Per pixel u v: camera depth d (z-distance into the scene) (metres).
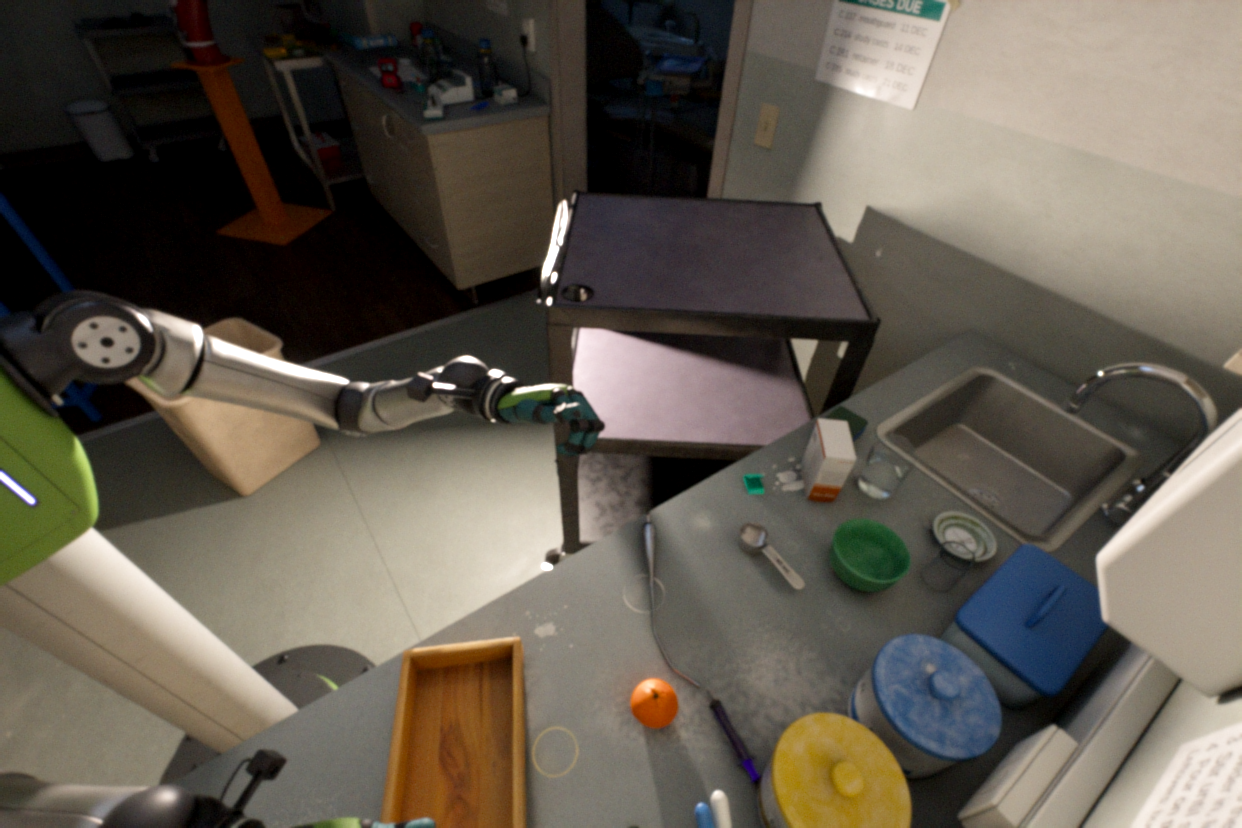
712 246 1.313
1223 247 0.979
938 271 1.405
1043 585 0.779
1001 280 1.294
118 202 3.683
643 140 3.901
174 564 1.841
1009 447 1.278
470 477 2.141
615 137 3.916
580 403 0.649
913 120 1.313
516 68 2.641
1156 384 1.134
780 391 1.537
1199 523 0.430
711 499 0.978
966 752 0.596
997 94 1.159
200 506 2.006
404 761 0.660
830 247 1.330
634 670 0.766
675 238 1.335
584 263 1.236
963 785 0.681
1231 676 0.453
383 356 2.640
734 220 1.416
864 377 1.722
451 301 2.989
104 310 0.663
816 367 1.868
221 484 2.079
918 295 1.474
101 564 0.821
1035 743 0.539
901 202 1.413
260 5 4.245
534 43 2.458
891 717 0.619
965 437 1.325
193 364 0.741
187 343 0.736
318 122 4.899
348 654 1.607
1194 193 0.982
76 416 2.301
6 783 0.547
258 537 1.924
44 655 1.622
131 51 4.004
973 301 1.364
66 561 0.768
